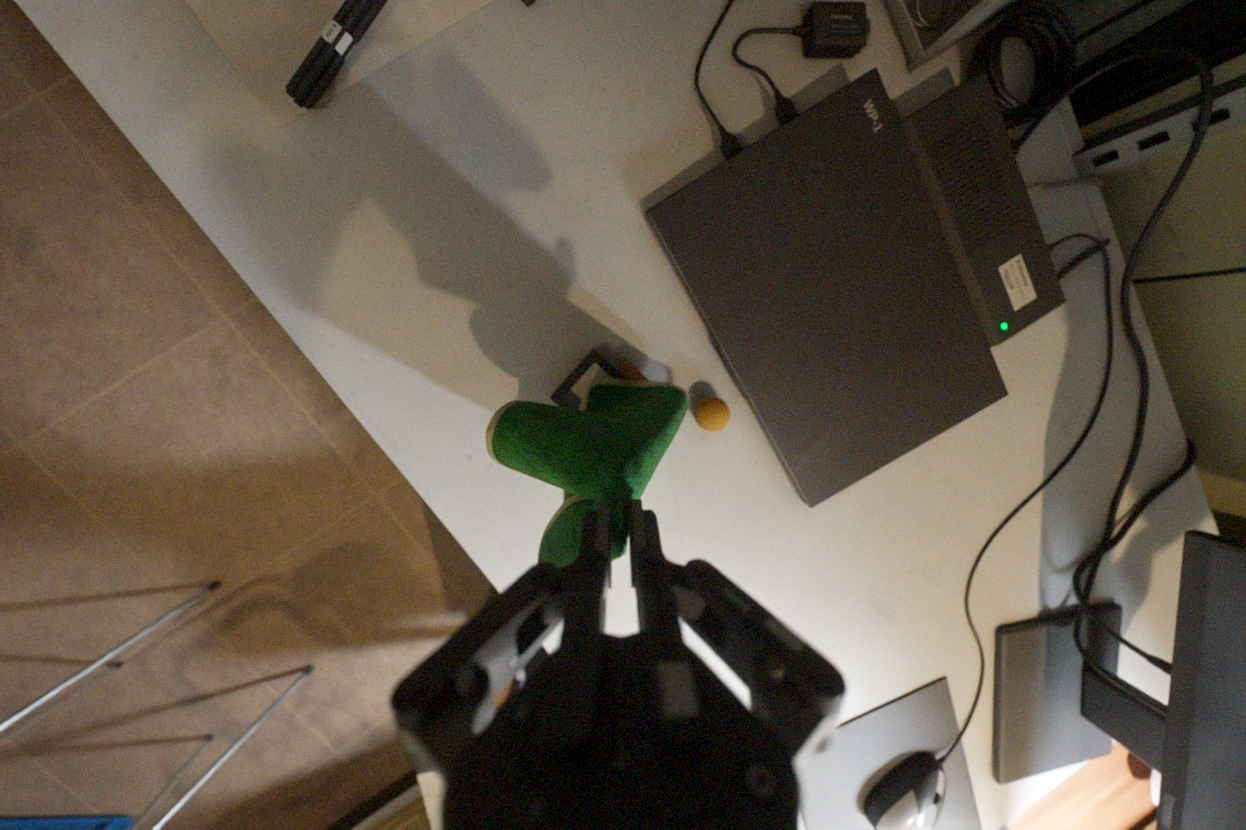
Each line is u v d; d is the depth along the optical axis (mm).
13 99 844
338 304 333
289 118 311
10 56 834
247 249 319
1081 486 465
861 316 362
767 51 353
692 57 345
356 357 340
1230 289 443
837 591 438
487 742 89
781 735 96
